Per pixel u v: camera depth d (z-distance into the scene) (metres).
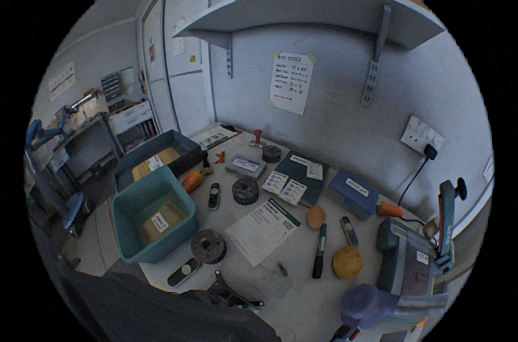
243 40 0.396
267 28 0.320
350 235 0.260
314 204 0.318
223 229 0.287
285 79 0.412
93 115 1.034
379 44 0.131
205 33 0.326
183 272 0.196
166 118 1.486
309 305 0.165
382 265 0.186
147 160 0.421
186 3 0.387
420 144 0.212
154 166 0.397
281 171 0.404
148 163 0.408
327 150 0.466
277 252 0.252
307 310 0.158
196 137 0.584
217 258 0.231
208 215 0.311
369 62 0.221
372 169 0.379
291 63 0.364
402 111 0.226
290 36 0.304
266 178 0.410
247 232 0.284
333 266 0.213
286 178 0.382
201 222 0.295
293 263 0.233
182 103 1.083
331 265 0.222
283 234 0.282
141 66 1.272
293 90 0.420
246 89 0.537
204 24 0.256
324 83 0.344
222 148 0.524
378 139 0.321
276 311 0.161
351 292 0.143
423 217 0.267
